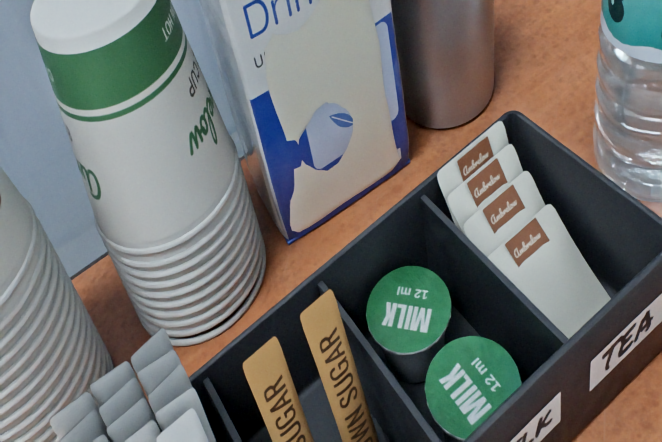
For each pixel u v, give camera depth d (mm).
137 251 361
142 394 279
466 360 319
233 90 392
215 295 387
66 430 276
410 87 448
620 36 348
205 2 371
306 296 336
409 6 410
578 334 288
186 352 398
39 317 333
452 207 355
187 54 345
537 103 452
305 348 350
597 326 291
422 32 417
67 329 352
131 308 426
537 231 352
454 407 307
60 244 544
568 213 364
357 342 316
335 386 291
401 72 449
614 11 346
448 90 437
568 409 307
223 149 370
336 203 428
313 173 410
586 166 338
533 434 297
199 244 366
